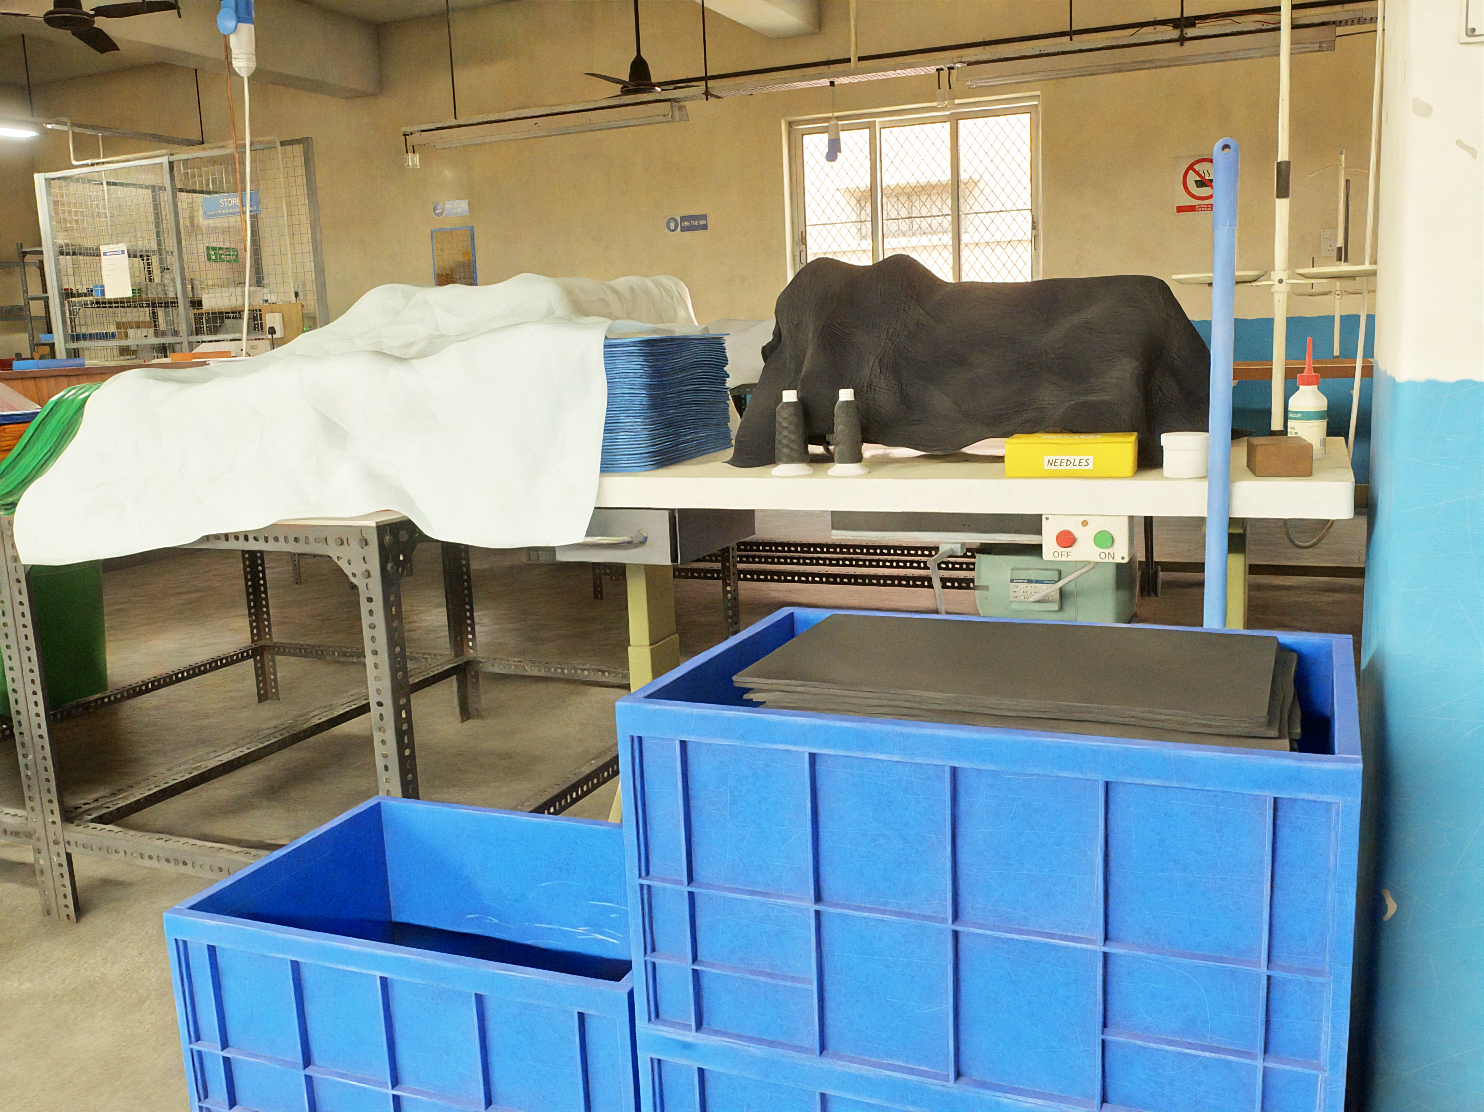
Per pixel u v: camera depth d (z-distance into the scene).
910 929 1.085
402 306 2.297
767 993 1.153
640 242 8.070
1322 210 6.548
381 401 1.826
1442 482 1.178
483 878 1.784
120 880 2.382
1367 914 1.330
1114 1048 1.031
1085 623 1.358
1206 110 6.676
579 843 1.714
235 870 2.029
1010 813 1.031
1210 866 0.974
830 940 1.117
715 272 7.910
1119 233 6.955
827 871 1.107
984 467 1.686
